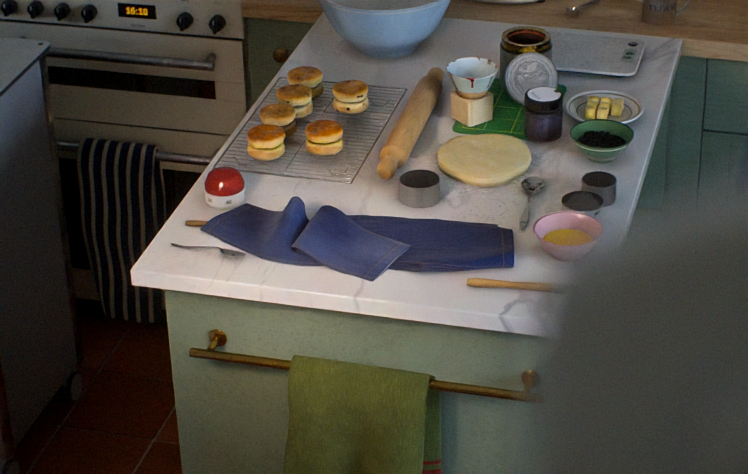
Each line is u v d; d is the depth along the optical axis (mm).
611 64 3471
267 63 3917
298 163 3180
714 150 3743
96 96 4060
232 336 2985
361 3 3664
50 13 3990
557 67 3465
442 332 2871
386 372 2865
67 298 4022
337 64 3539
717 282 169
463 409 2936
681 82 3687
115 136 4100
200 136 4041
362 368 2874
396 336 2898
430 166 3160
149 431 4039
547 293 176
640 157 3173
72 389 4105
